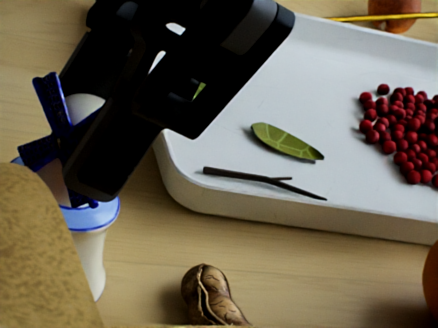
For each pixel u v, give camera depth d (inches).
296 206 22.43
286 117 26.37
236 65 14.56
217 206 22.07
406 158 26.36
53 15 26.46
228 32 14.20
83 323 7.61
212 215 22.56
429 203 25.67
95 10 17.75
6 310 7.44
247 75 14.69
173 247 21.31
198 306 19.37
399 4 32.15
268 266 21.92
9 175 8.81
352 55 29.91
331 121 27.00
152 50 15.52
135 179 22.57
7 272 7.73
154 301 19.93
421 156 26.64
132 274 20.28
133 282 20.12
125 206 21.76
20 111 22.96
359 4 33.50
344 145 26.33
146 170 22.95
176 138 23.98
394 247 24.04
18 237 8.05
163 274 20.59
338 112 27.48
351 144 26.49
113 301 19.55
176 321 19.73
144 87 15.03
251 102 26.32
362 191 25.03
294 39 29.24
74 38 25.99
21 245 7.99
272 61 28.31
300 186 24.27
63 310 7.64
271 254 22.26
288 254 22.47
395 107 28.07
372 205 24.73
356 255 23.29
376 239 24.03
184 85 15.89
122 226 21.25
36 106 23.30
